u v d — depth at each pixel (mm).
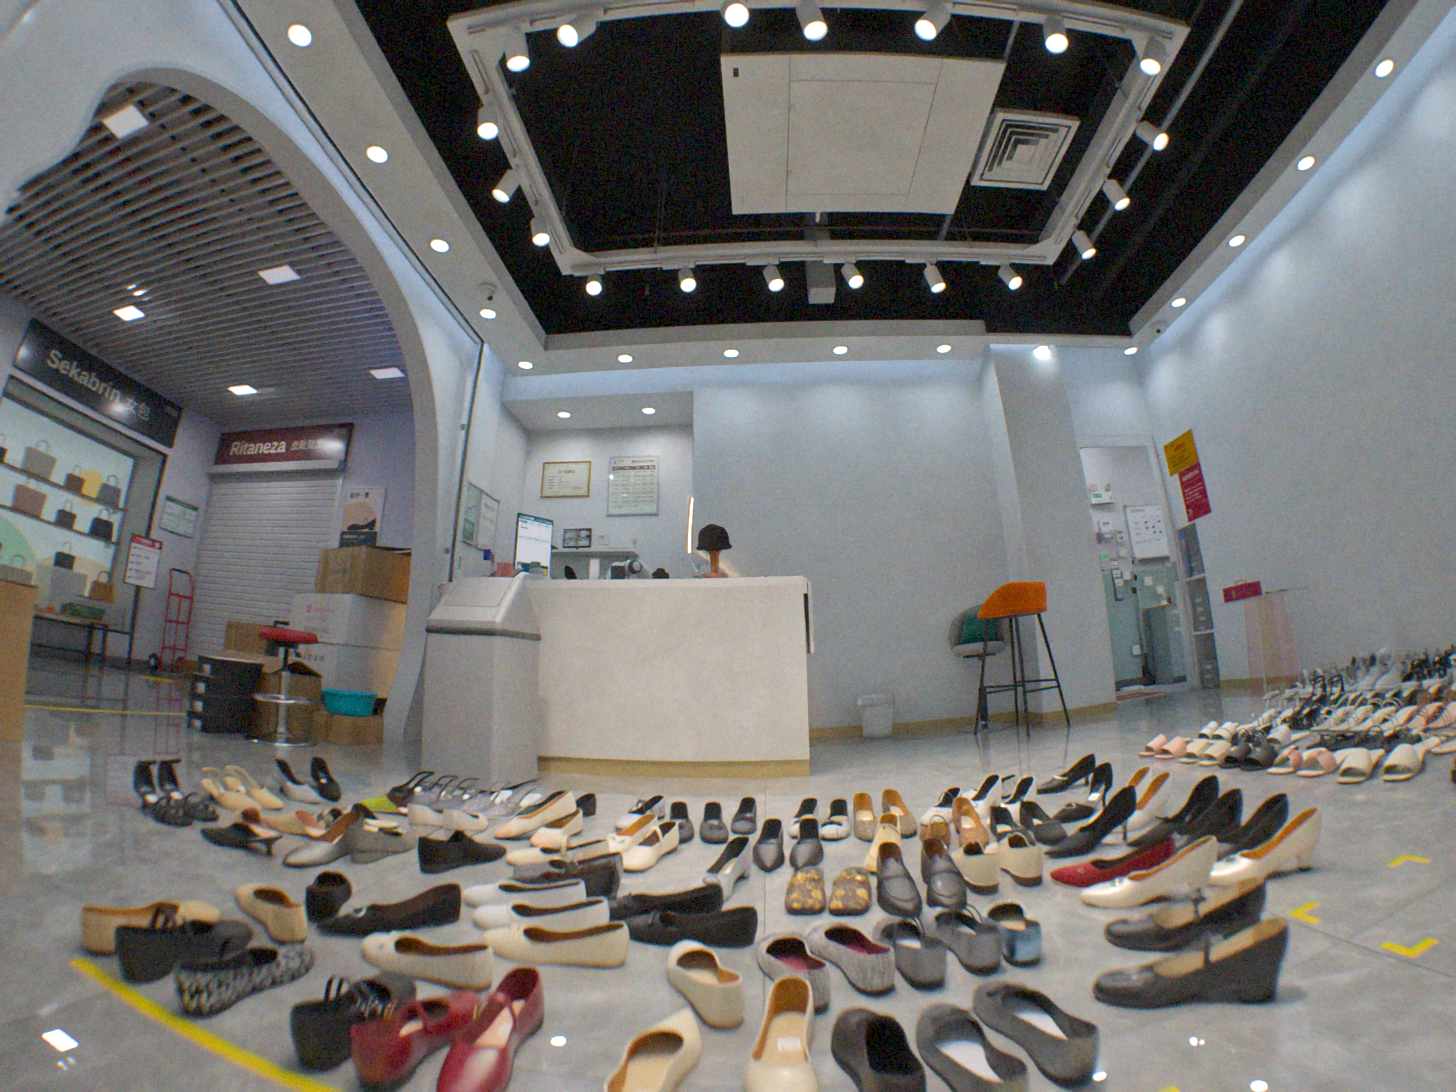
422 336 3484
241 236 3206
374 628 3418
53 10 835
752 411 4624
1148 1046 397
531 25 1908
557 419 5144
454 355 3931
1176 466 4107
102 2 1000
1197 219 3261
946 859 1012
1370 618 2202
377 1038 426
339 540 5492
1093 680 3489
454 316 3917
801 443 4520
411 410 5948
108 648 4113
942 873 980
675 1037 543
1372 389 2211
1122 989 498
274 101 1970
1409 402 1968
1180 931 581
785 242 3405
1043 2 1825
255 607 5276
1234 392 3391
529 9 1887
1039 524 3866
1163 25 1803
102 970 360
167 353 4406
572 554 4855
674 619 2658
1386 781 869
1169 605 4653
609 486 5152
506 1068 432
